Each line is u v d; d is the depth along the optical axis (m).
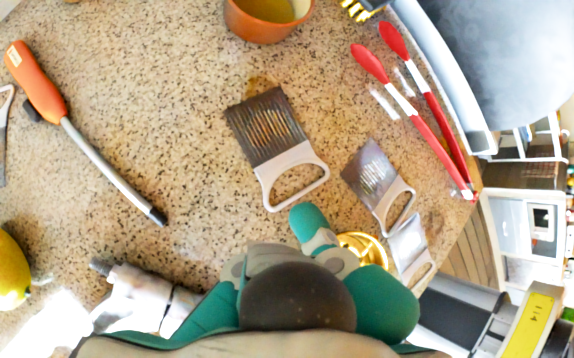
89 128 0.173
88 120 0.172
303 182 0.256
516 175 1.585
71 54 0.154
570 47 0.135
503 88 0.270
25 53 0.115
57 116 0.146
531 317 0.285
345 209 0.277
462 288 0.661
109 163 0.183
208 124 0.218
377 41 0.289
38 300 0.147
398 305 0.054
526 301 0.316
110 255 0.185
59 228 0.163
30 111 0.131
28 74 0.121
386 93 0.295
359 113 0.279
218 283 0.082
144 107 0.193
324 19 0.258
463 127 0.401
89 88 0.168
